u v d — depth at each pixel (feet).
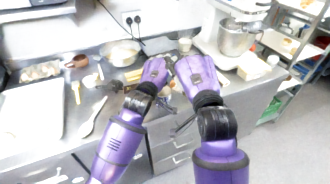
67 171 2.743
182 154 4.225
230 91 3.187
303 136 5.749
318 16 3.030
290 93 5.157
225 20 3.718
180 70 1.872
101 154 1.745
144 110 1.897
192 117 1.683
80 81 3.417
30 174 2.430
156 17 4.267
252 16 2.913
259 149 5.415
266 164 5.067
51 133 2.532
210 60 1.849
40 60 3.744
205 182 1.283
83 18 3.636
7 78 3.572
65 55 3.888
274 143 5.565
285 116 6.369
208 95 1.543
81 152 2.568
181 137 3.587
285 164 5.065
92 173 1.759
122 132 1.755
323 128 5.977
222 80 3.266
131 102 1.909
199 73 1.774
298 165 5.042
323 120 6.228
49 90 3.216
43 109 2.759
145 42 4.157
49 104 2.956
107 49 3.895
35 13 2.113
